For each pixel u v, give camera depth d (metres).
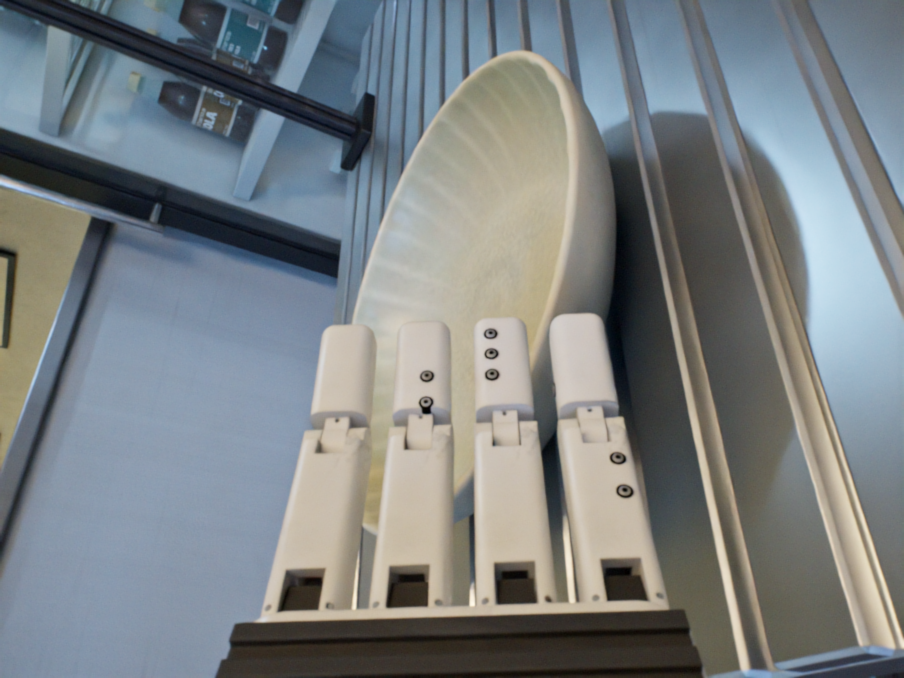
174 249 1.394
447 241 0.420
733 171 0.260
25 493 1.067
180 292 1.355
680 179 0.280
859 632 0.174
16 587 1.005
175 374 1.270
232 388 1.309
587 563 0.139
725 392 0.231
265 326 1.407
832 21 0.233
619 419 0.171
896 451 0.178
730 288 0.241
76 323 1.230
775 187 0.235
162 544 1.123
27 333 2.869
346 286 0.675
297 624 0.118
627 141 0.319
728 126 0.276
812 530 0.192
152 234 1.266
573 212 0.240
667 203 0.300
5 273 2.531
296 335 1.431
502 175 0.385
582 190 0.244
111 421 1.178
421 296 0.428
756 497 0.210
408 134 0.624
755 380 0.222
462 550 0.353
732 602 0.209
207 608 1.109
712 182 0.263
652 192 0.298
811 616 0.186
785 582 0.195
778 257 0.242
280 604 0.138
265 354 1.377
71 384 1.176
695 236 0.263
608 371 0.179
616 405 0.174
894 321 0.187
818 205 0.218
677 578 0.229
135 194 1.274
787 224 0.227
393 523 0.149
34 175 1.229
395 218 0.427
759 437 0.215
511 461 0.160
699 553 0.223
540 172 0.355
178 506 1.162
